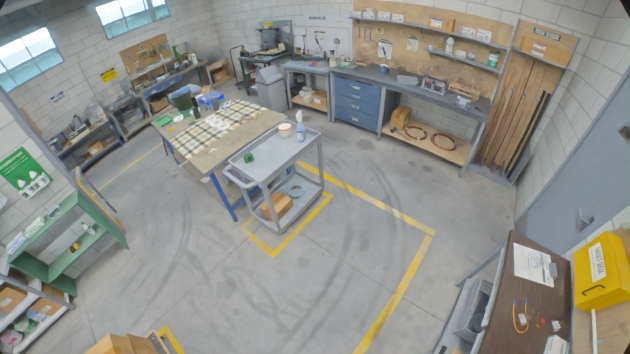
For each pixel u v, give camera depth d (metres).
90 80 3.074
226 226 2.266
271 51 3.898
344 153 2.958
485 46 1.849
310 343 1.437
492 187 2.333
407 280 1.725
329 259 1.948
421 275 1.737
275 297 1.723
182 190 2.694
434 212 2.188
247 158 1.710
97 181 3.036
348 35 2.959
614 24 0.718
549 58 1.287
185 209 2.461
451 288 1.602
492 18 1.614
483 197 2.244
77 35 2.468
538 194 1.579
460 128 2.736
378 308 1.590
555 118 1.604
